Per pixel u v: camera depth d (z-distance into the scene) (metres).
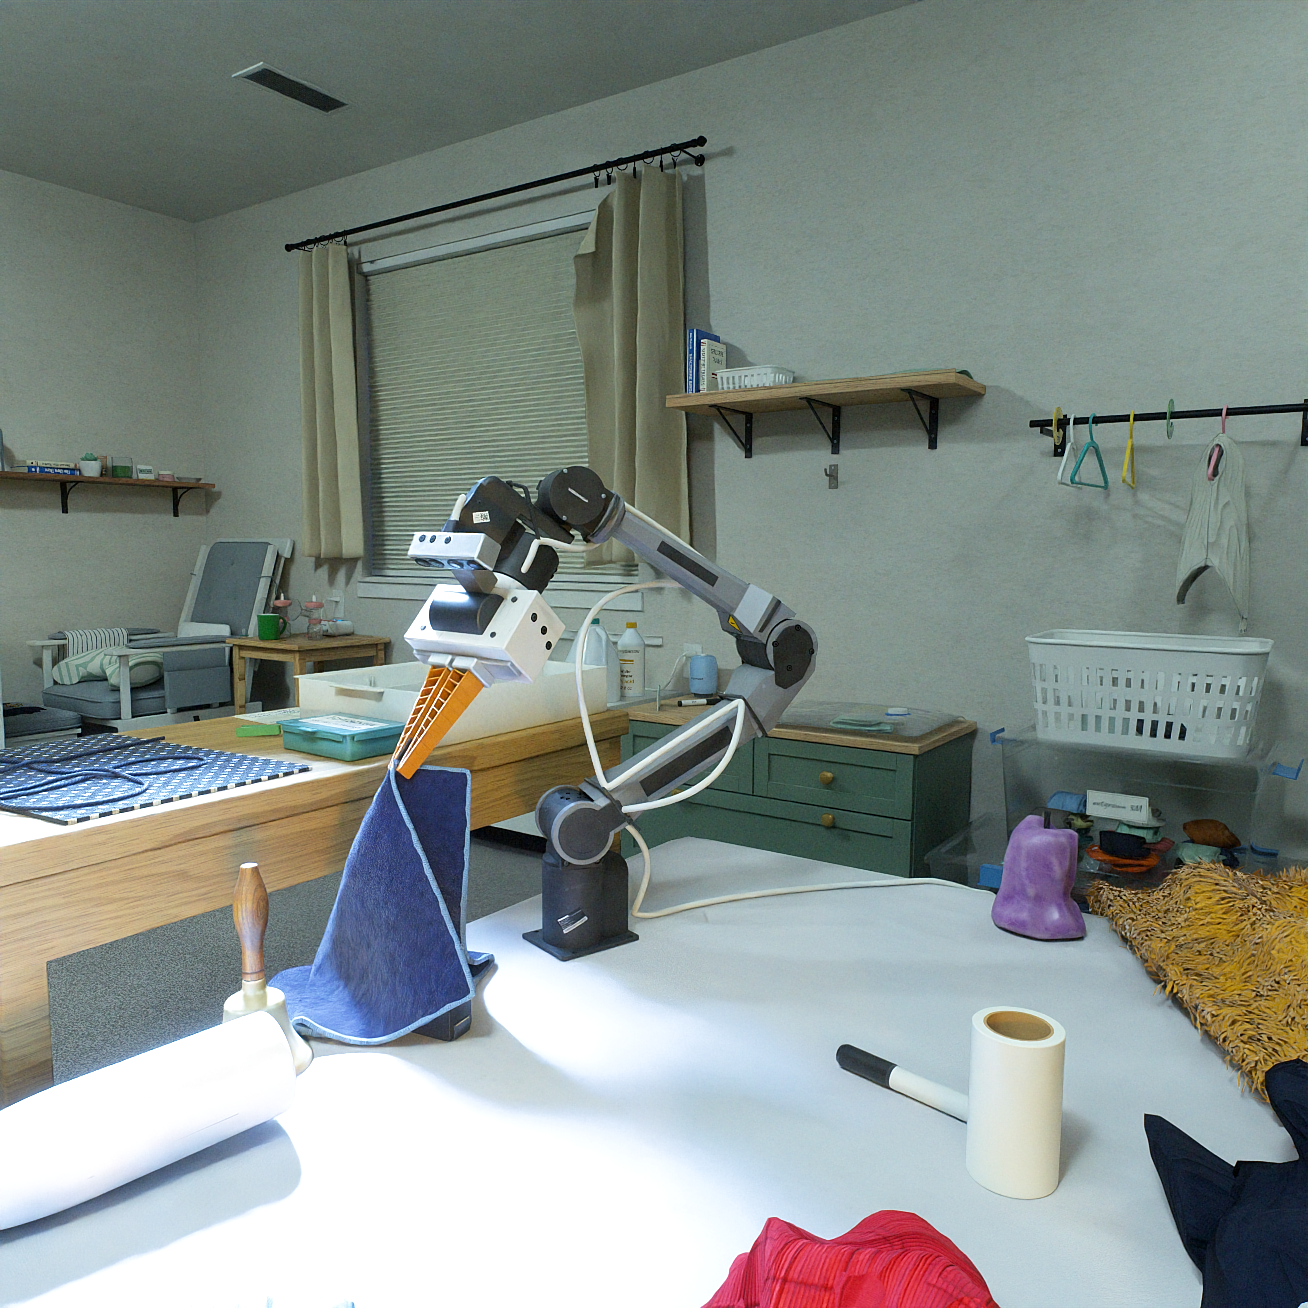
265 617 3.881
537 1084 0.775
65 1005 2.203
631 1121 0.726
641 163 3.289
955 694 2.853
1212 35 2.374
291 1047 0.793
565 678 1.444
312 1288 0.560
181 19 2.867
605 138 3.360
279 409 4.447
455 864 0.903
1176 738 2.122
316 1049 0.825
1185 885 1.069
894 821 2.499
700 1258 0.586
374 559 4.261
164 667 3.927
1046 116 2.592
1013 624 2.746
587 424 3.357
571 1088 0.769
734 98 3.082
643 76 3.194
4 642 4.150
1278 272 2.341
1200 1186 0.587
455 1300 0.552
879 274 2.874
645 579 3.420
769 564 3.150
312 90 3.286
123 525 4.513
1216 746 2.084
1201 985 0.887
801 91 2.959
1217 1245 0.548
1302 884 1.049
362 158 3.886
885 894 1.207
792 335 3.041
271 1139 0.701
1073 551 2.644
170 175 4.079
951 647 2.848
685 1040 0.846
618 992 0.936
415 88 3.289
